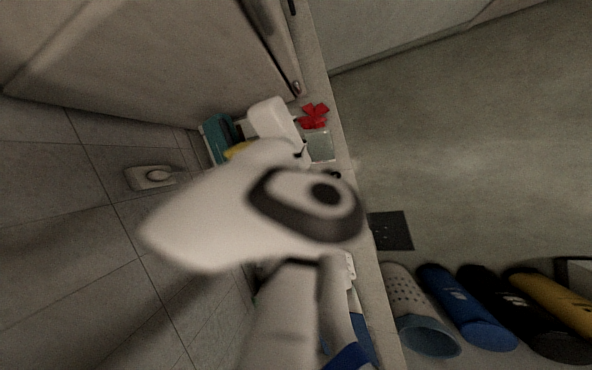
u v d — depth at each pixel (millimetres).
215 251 79
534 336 774
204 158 562
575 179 931
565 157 923
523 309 869
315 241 85
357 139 1229
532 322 809
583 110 862
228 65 240
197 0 145
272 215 89
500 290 990
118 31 160
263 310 118
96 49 176
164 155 437
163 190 410
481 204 1092
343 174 455
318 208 89
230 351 464
